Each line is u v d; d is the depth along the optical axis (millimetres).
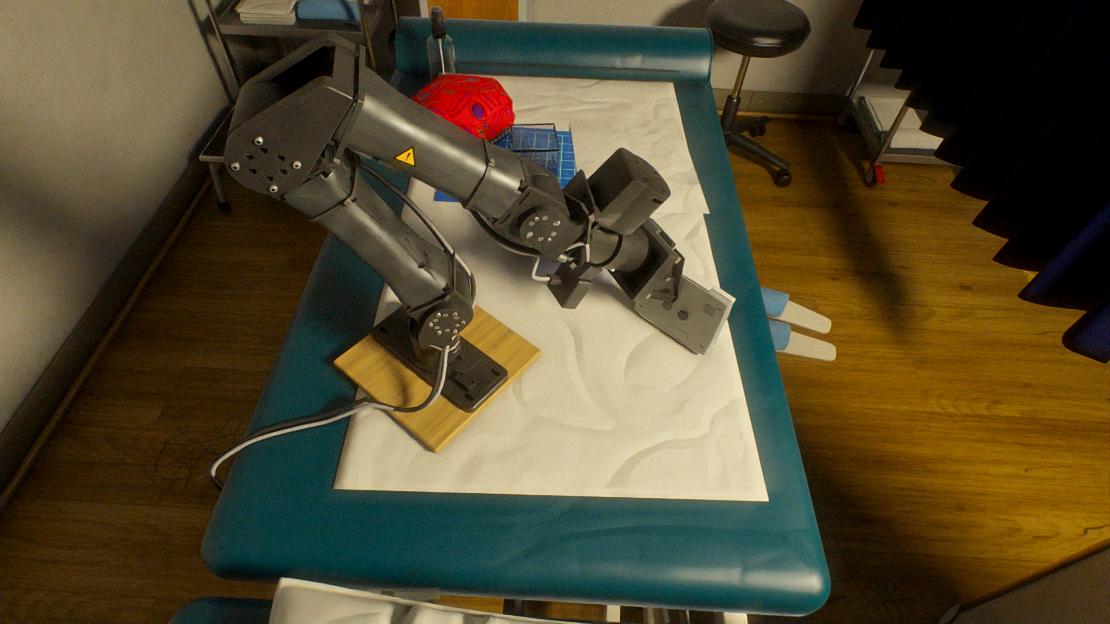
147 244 1823
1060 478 1502
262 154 474
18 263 1395
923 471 1502
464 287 690
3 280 1359
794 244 2018
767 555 654
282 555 642
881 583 1327
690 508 684
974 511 1440
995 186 1470
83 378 1577
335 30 1950
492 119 1064
